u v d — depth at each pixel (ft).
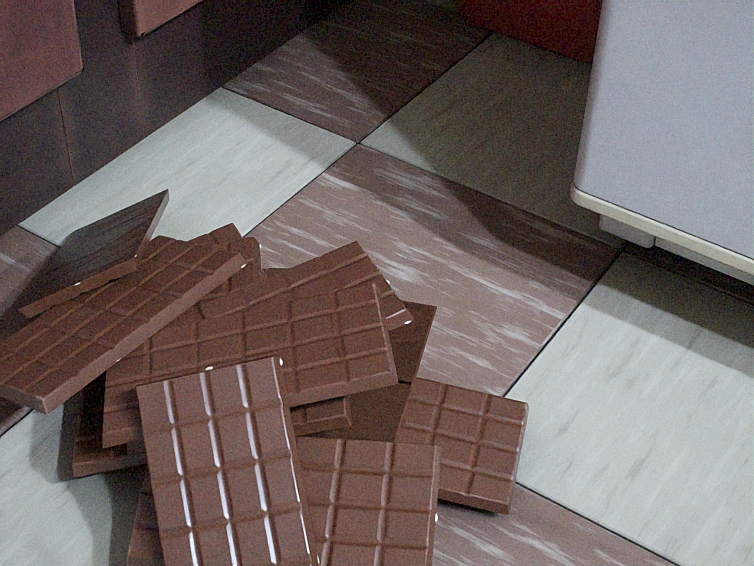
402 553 1.946
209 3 3.087
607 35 2.185
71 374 2.069
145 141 3.072
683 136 2.209
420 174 2.996
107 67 2.847
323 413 2.118
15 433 2.315
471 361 2.501
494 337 2.558
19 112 2.659
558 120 3.200
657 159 2.270
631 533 2.177
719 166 2.201
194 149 3.051
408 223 2.845
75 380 2.060
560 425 2.372
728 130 2.148
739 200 2.216
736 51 2.054
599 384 2.461
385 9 3.633
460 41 3.500
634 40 2.157
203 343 2.138
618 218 2.399
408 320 2.159
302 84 3.298
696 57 2.105
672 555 2.142
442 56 3.433
